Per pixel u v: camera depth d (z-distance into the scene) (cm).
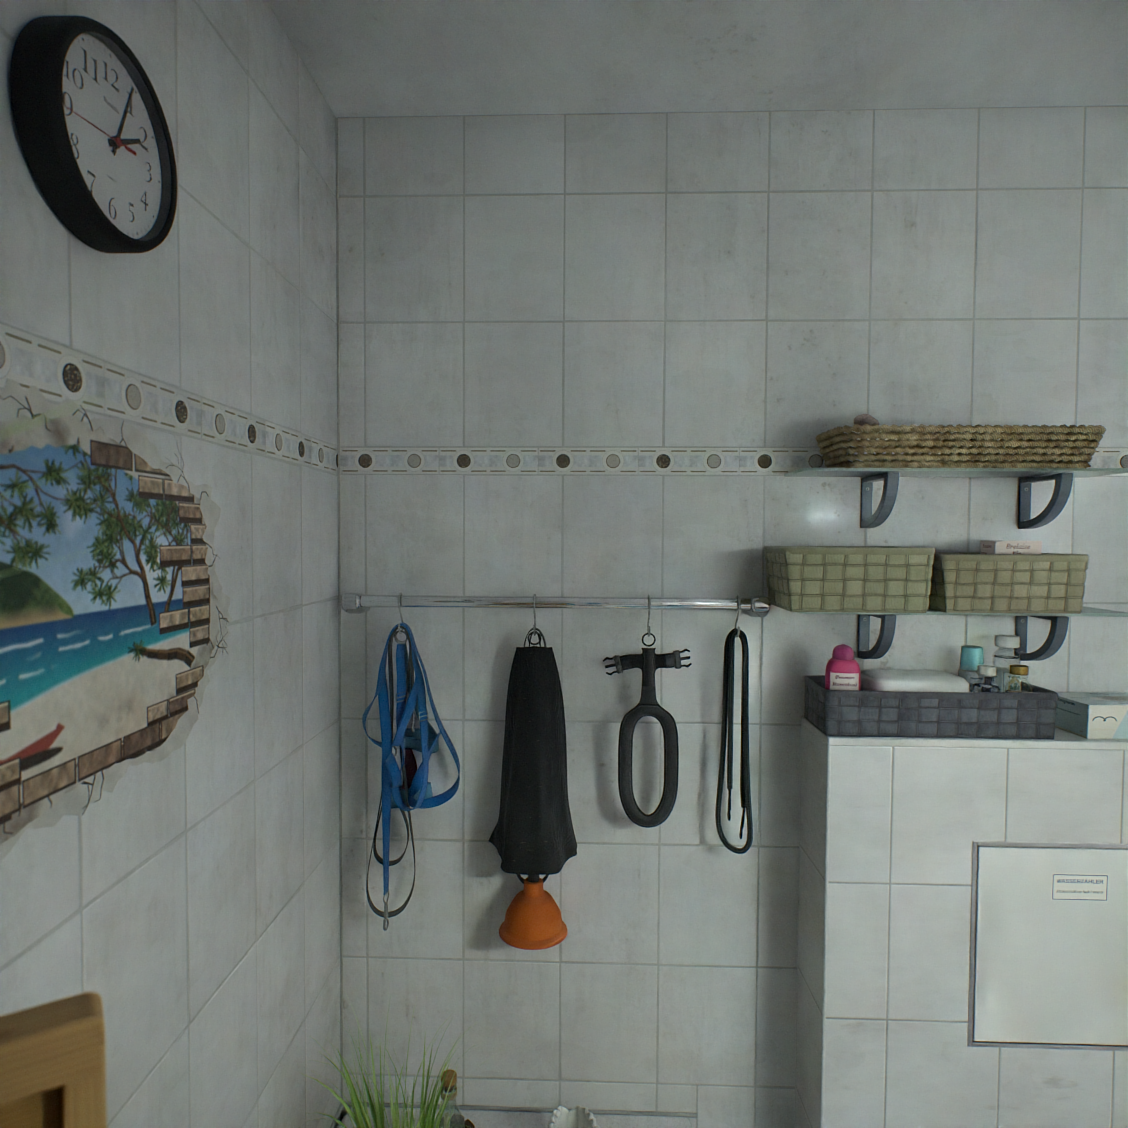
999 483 151.2
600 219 152.1
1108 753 135.5
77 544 75.5
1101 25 124.8
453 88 143.3
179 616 94.6
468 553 155.6
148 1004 88.7
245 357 113.0
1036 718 136.9
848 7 120.9
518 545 155.2
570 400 153.7
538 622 155.6
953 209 149.5
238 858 111.8
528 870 143.6
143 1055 87.7
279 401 125.7
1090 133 148.1
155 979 90.1
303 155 135.6
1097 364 149.6
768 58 133.9
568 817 150.6
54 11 71.9
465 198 153.0
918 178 149.6
